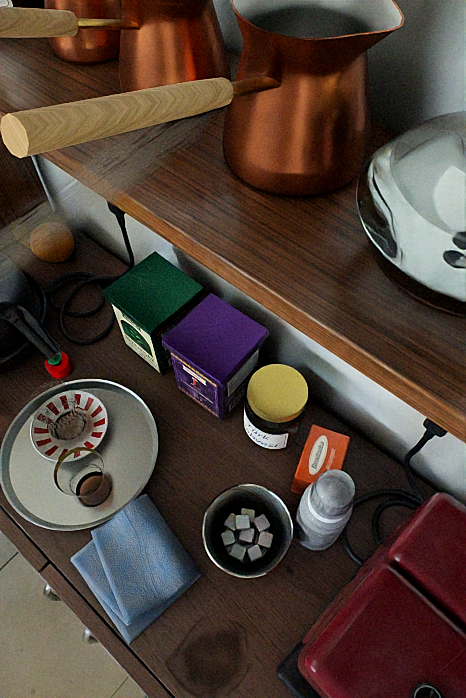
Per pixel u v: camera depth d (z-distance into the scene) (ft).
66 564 2.074
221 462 2.280
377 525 2.111
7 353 2.494
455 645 1.297
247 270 0.977
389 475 2.238
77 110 0.577
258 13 0.978
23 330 2.189
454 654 1.287
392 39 1.085
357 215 1.045
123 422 2.375
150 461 2.277
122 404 2.421
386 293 0.944
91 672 4.295
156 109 0.671
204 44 1.115
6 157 2.640
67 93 1.272
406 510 2.161
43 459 2.290
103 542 2.069
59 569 2.066
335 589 2.011
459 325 0.906
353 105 0.961
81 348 2.594
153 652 1.913
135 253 2.762
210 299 2.209
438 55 1.044
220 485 2.228
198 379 2.175
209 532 2.016
